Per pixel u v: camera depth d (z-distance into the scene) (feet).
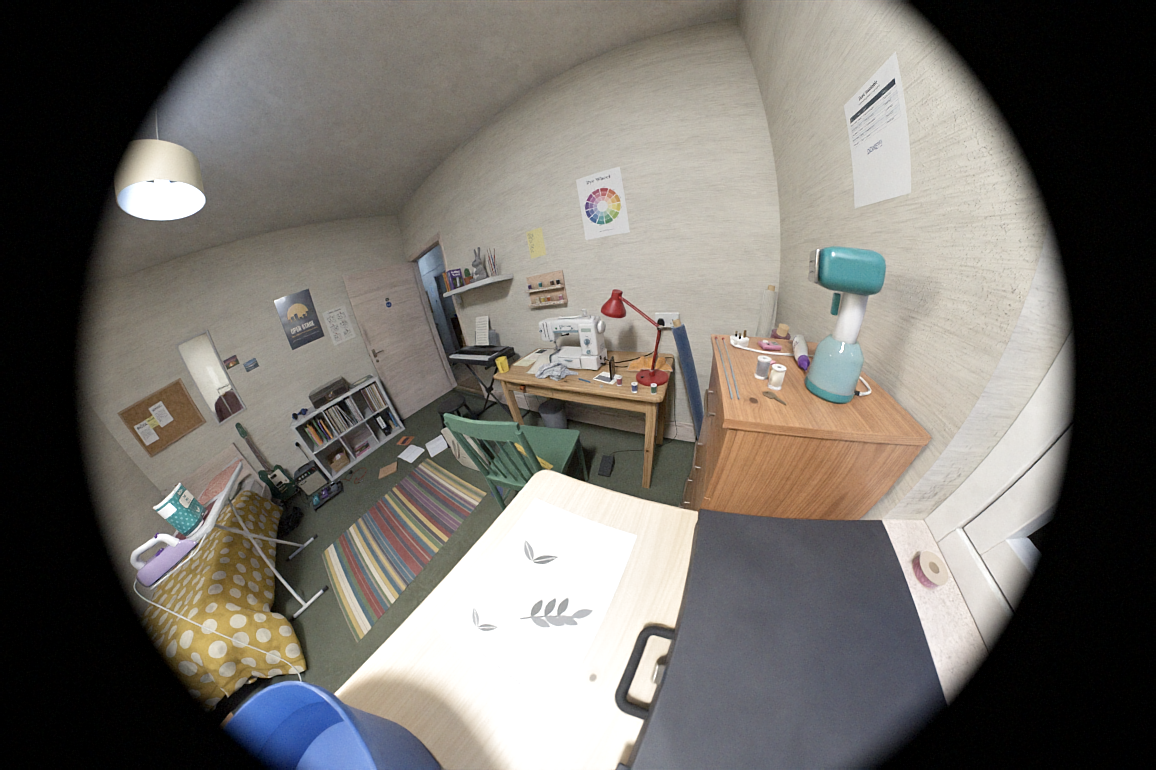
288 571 1.785
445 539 3.477
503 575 0.857
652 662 0.428
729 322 3.575
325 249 4.711
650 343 4.601
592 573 0.841
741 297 3.264
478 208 4.948
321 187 2.851
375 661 0.330
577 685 0.383
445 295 6.124
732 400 1.086
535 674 0.426
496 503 4.343
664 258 3.657
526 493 1.365
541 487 1.400
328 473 4.742
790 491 0.922
